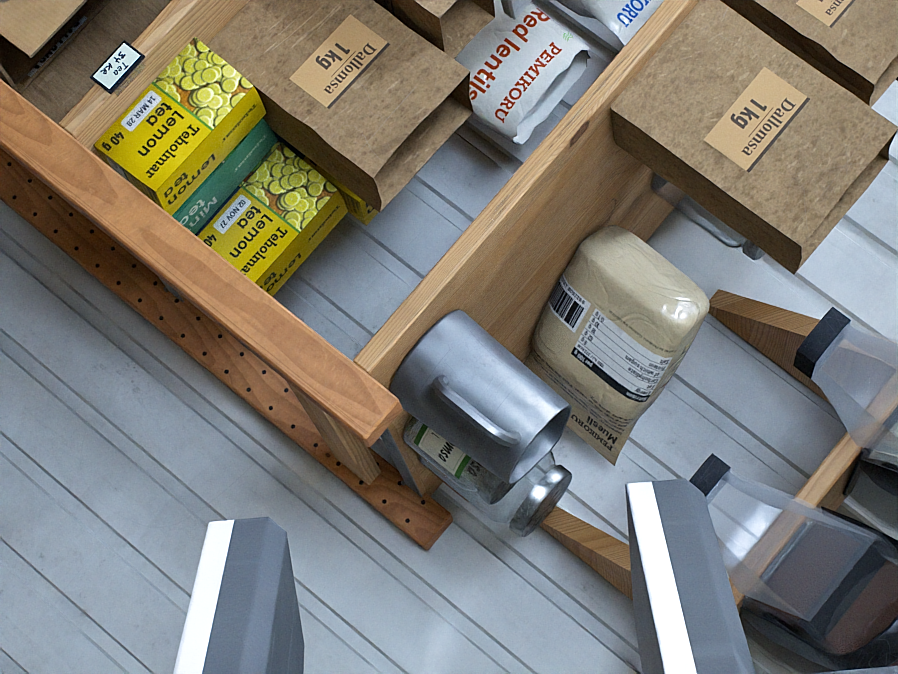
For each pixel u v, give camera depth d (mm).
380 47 1830
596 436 2062
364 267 2229
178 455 2186
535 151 1702
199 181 1830
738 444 2133
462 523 2143
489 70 2050
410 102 1811
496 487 1825
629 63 1718
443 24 1901
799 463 2121
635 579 236
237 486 2170
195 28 1804
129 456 2198
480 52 2055
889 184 2201
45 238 2274
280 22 1846
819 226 1771
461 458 1828
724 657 198
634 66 1719
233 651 209
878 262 2177
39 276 2269
